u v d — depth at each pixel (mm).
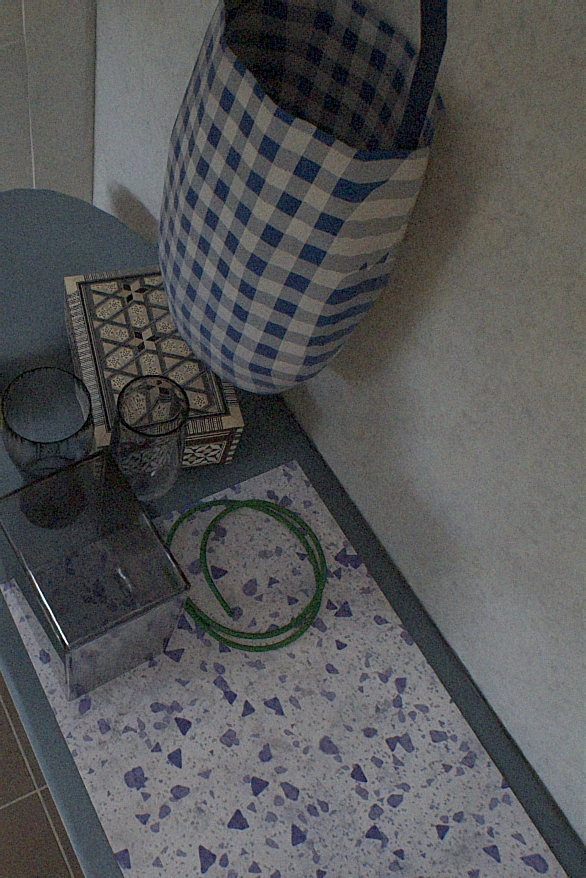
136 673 679
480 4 424
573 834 629
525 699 620
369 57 507
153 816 629
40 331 842
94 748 653
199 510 746
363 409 678
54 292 865
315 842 619
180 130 554
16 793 1469
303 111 577
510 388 510
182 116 549
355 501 750
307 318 528
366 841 619
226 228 521
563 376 467
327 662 681
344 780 639
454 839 618
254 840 620
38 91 921
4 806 1461
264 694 670
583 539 501
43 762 652
